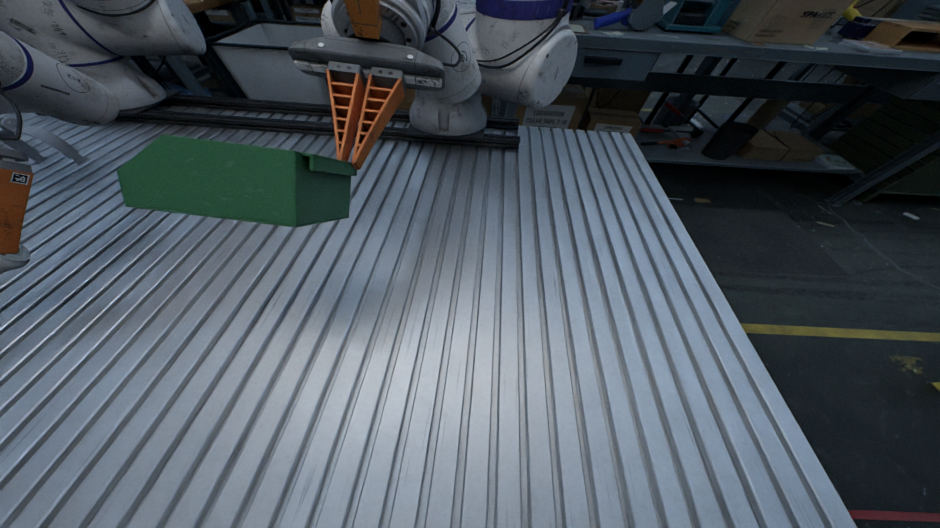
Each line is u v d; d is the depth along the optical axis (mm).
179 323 432
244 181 239
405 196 657
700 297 512
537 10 479
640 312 485
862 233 1759
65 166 667
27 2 600
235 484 316
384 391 396
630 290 514
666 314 485
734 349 457
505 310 475
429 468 343
